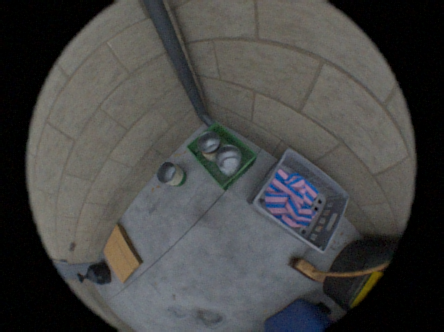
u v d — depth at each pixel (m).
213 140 0.806
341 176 0.361
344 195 0.310
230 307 0.403
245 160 0.779
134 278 0.542
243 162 0.776
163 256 0.623
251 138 0.792
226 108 0.705
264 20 0.138
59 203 0.204
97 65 0.167
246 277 0.500
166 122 0.686
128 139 0.532
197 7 0.153
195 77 0.605
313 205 0.445
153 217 0.750
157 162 0.843
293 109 0.361
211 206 0.717
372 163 0.180
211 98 0.721
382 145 0.116
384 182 0.138
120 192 0.671
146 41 0.251
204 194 0.755
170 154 0.912
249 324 0.286
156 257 0.623
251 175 0.747
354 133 0.206
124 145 0.529
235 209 0.685
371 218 0.240
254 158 0.610
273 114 0.462
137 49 0.255
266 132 0.611
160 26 0.201
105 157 0.455
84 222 0.422
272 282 0.450
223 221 0.669
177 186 0.779
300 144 0.470
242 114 0.639
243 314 0.355
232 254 0.579
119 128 0.449
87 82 0.177
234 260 0.561
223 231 0.645
